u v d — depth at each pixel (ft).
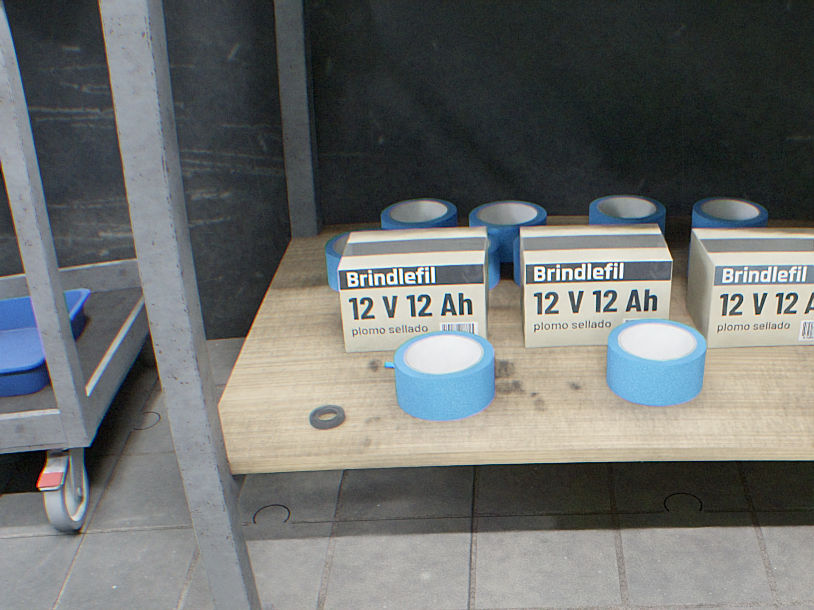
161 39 2.287
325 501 4.203
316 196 4.504
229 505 3.269
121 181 4.492
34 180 3.024
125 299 4.598
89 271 4.613
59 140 4.279
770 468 4.513
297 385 3.632
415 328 3.770
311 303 4.102
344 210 4.801
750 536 4.169
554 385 3.682
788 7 4.320
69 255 4.700
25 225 3.090
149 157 2.431
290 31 3.925
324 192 4.722
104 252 4.729
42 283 3.250
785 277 3.778
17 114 2.833
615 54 4.425
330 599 3.787
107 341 4.292
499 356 3.816
